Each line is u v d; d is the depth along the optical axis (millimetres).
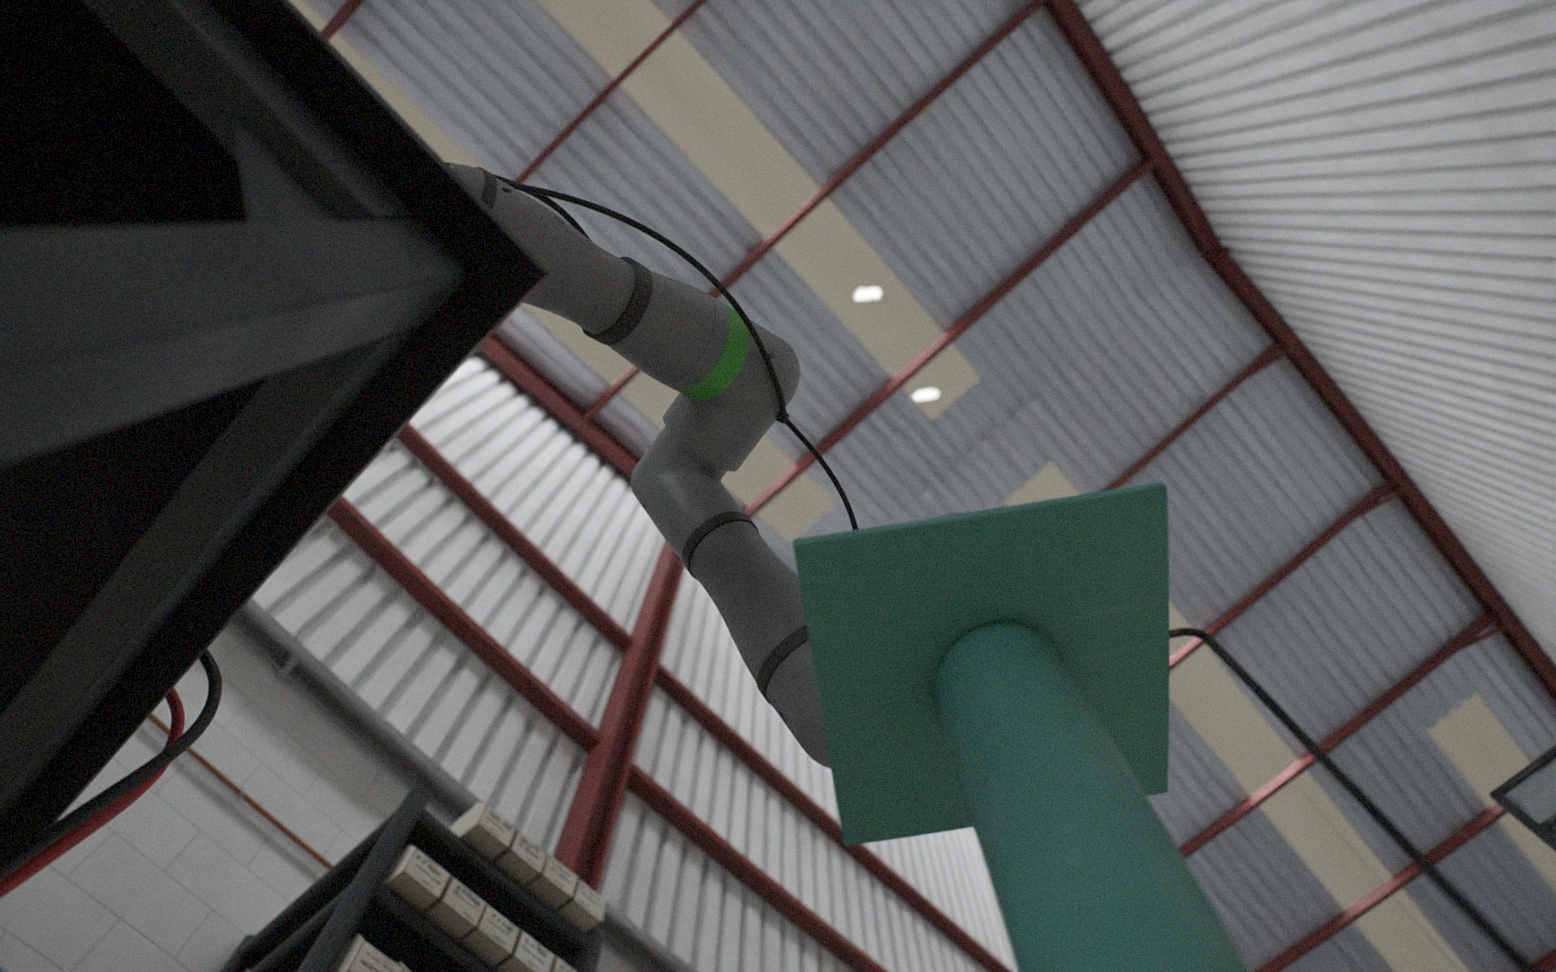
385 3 6431
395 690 3972
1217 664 9089
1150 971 341
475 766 4049
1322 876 9083
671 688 6029
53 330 249
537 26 6764
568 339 8002
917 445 9167
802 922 5160
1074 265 8539
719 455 1095
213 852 2614
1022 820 466
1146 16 6234
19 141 591
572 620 5729
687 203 7626
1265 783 9105
